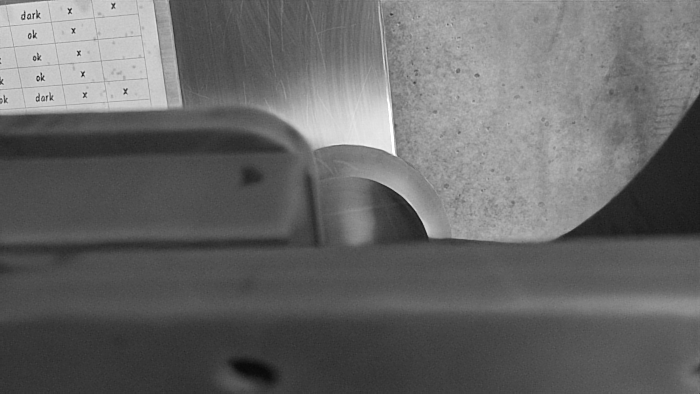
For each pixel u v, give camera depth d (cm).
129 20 31.6
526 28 107.4
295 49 31.2
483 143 113.6
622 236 5.4
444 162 115.5
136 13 31.4
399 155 116.4
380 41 30.5
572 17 105.9
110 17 31.7
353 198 12.6
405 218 12.6
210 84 32.3
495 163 114.2
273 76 31.7
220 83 32.2
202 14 31.4
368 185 12.5
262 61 31.6
